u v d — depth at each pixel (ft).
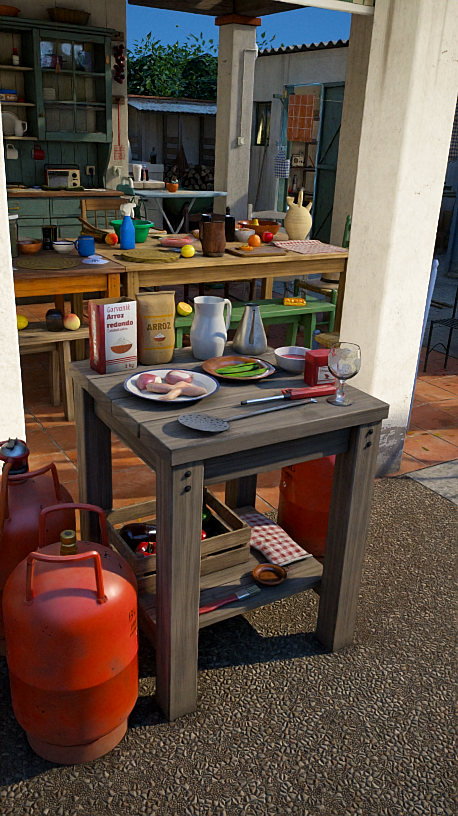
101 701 4.991
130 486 9.319
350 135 15.981
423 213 8.594
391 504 9.166
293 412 5.394
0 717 5.615
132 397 5.545
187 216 15.764
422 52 7.745
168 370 5.978
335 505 6.047
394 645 6.615
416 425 11.742
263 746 5.460
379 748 5.490
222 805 4.967
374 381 9.189
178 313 12.059
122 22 18.450
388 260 8.586
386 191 8.409
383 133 8.296
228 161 20.656
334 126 28.088
